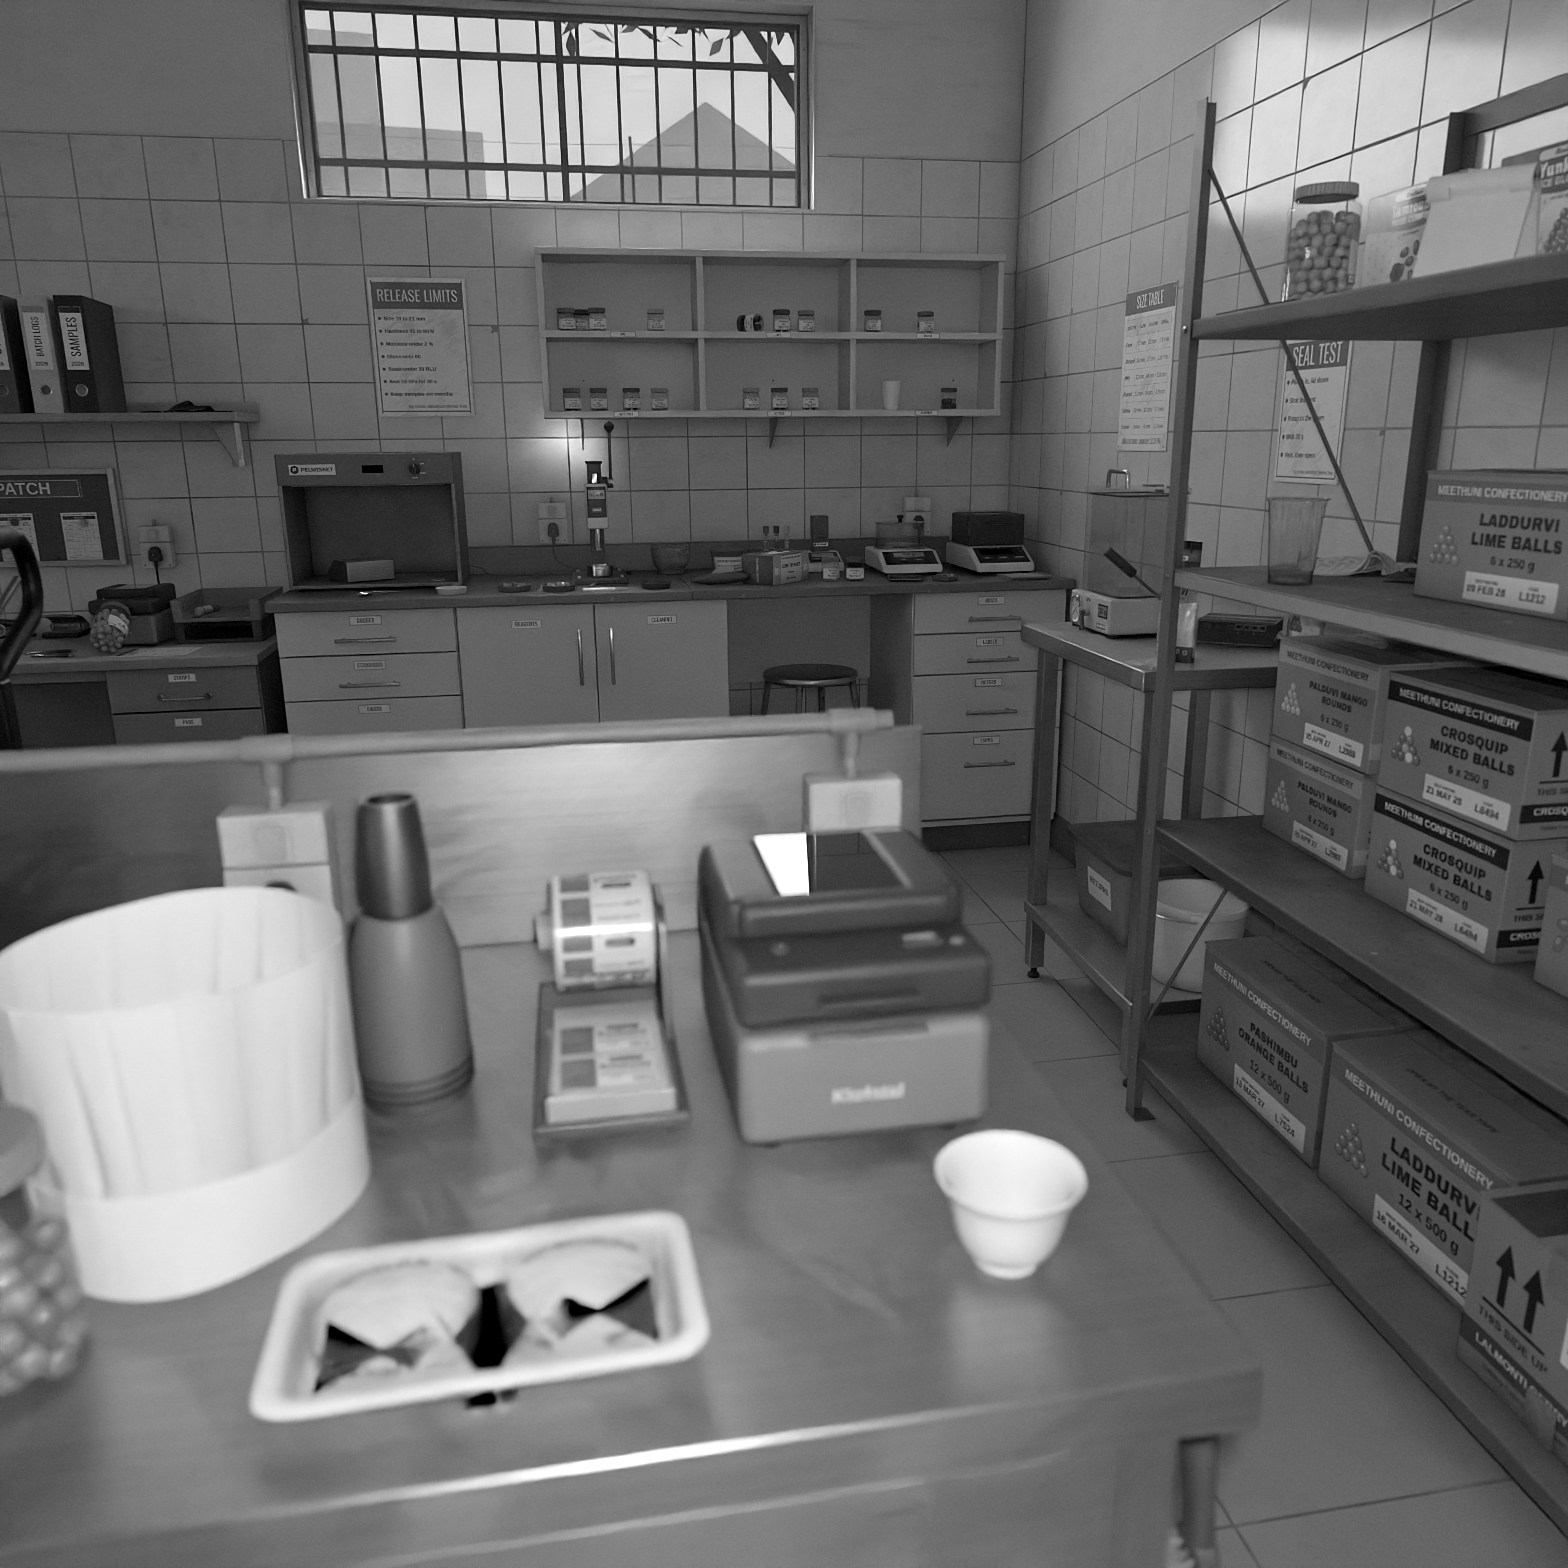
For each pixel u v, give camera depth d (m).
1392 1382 1.810
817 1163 0.857
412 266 3.914
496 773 1.187
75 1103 0.702
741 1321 0.704
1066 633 2.822
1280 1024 2.158
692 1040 1.034
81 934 0.829
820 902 0.884
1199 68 2.994
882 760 1.253
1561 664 1.361
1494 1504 1.603
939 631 3.889
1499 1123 1.759
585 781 1.205
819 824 1.211
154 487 3.948
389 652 3.611
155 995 0.874
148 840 1.147
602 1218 0.764
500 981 1.150
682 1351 0.652
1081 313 3.741
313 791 1.161
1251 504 2.875
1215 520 3.037
